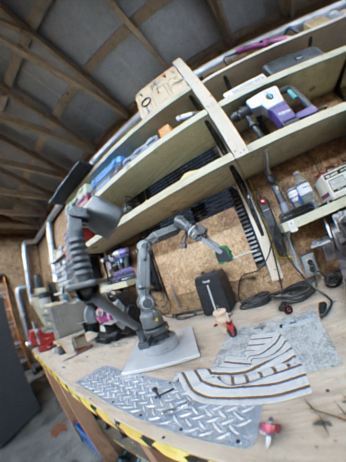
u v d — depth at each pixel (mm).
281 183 783
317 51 413
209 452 129
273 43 509
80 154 1778
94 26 660
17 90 848
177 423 201
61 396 679
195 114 739
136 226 1054
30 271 2473
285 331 407
